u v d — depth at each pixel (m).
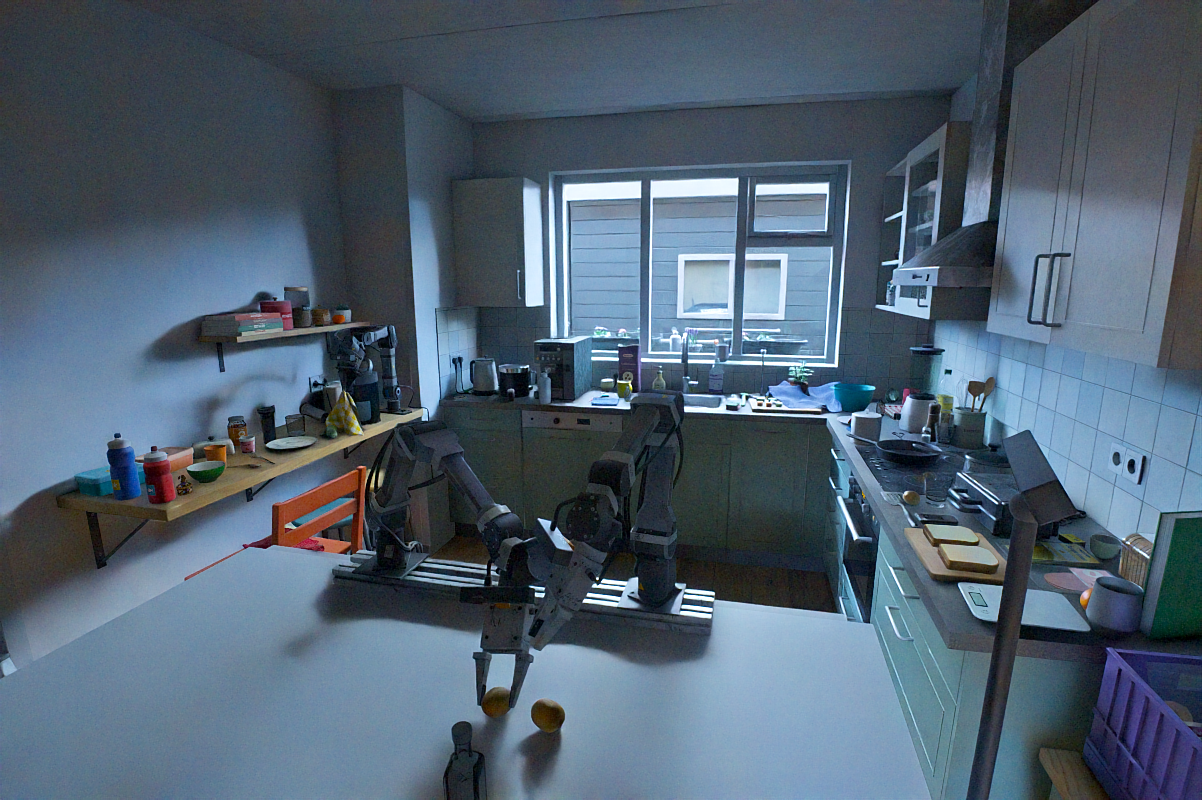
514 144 3.768
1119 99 1.150
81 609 1.994
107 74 1.990
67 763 0.850
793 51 2.596
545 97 3.272
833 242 3.572
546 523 0.992
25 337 1.798
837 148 3.357
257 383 2.731
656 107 3.466
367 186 3.175
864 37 2.431
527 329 3.985
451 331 3.660
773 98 3.280
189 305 2.365
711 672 1.080
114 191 2.044
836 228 3.551
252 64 2.596
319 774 0.847
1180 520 1.084
